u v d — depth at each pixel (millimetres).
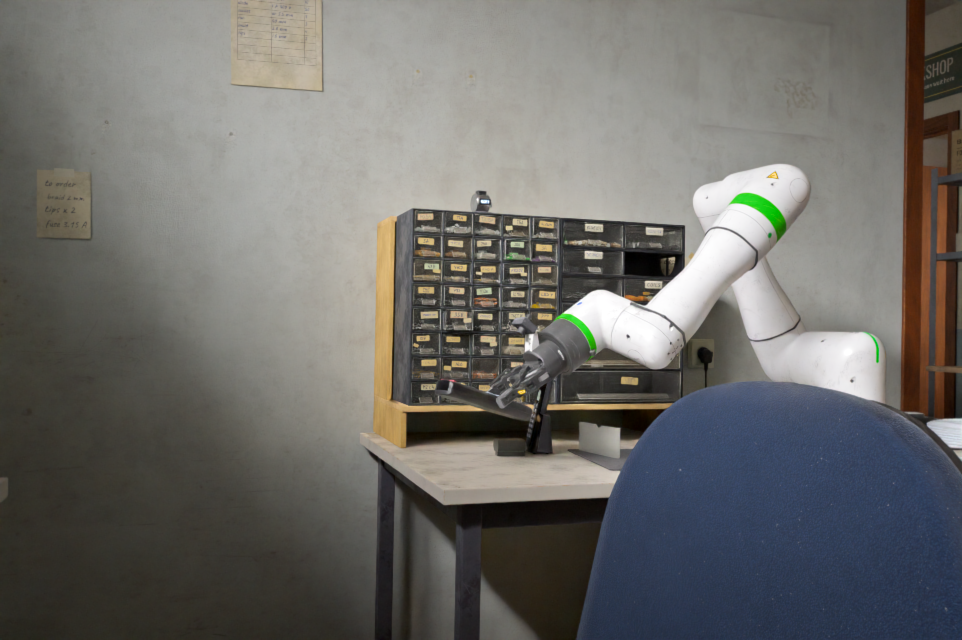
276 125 2044
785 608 673
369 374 2110
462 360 1926
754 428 735
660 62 2362
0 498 1193
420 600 2148
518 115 2233
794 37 2498
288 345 2050
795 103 2498
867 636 608
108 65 1930
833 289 2537
